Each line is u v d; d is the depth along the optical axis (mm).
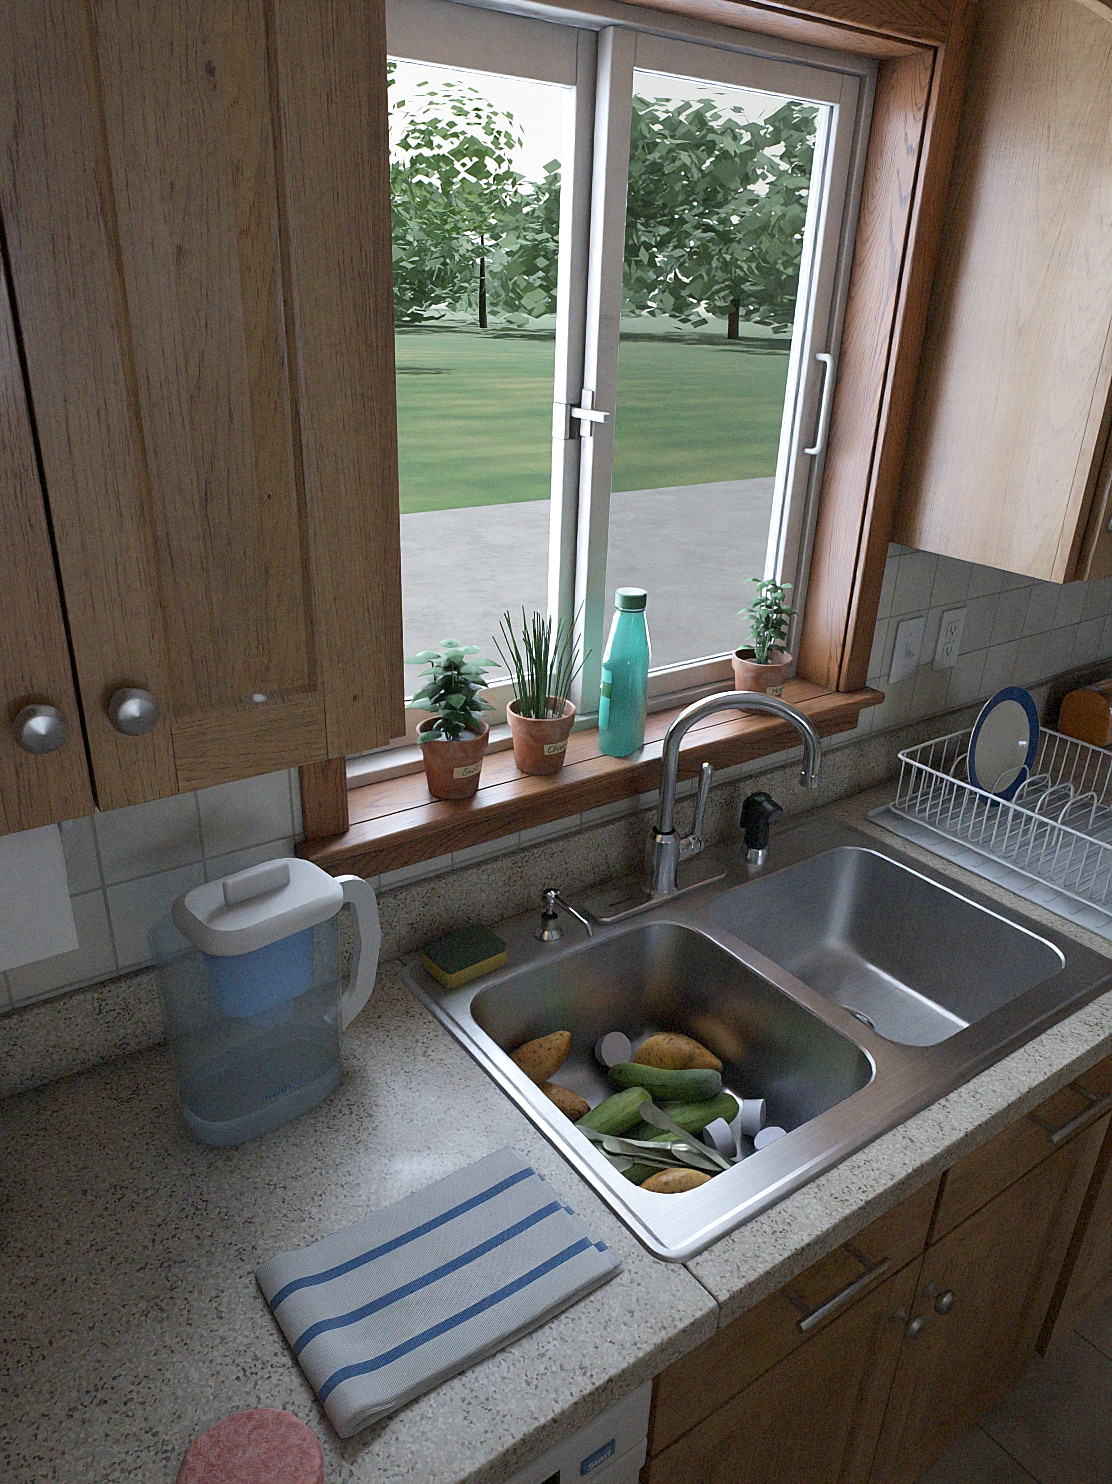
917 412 1600
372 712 854
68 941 881
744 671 1620
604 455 1427
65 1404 817
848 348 1590
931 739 1950
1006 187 1416
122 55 604
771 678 1615
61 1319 883
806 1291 1082
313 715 823
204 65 625
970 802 1834
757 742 1662
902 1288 1241
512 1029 1364
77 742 723
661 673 1644
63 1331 873
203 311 673
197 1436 797
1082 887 1578
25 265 607
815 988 1647
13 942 854
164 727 755
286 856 1229
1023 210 1404
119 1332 874
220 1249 951
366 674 838
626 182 1298
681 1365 976
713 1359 1011
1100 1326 1917
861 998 1627
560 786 1394
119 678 724
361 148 693
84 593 691
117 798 754
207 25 619
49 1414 809
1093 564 1460
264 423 724
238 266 676
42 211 603
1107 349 1353
